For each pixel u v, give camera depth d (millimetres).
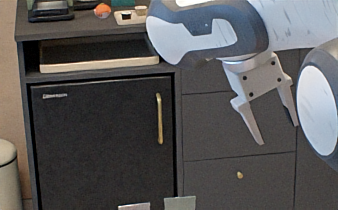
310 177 2834
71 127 2632
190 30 872
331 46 587
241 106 1123
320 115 580
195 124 2692
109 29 2506
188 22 869
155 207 2786
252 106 2700
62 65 2573
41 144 2637
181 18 881
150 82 2616
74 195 2723
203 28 843
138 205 1398
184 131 2695
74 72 2581
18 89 3056
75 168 2687
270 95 2695
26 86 2573
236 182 2796
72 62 2654
